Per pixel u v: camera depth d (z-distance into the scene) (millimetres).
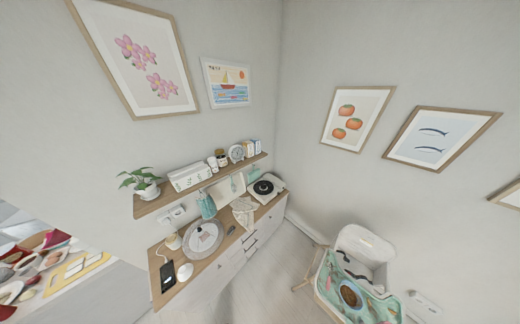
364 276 782
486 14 350
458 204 562
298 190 1376
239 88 761
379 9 498
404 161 630
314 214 1348
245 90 797
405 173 662
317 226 1395
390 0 469
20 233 876
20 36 272
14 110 306
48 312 535
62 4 295
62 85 347
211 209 794
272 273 1260
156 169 632
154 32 426
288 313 1022
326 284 664
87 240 537
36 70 307
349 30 589
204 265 702
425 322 911
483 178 482
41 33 291
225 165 815
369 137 698
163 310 1023
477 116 429
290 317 1002
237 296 1110
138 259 756
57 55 322
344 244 943
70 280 575
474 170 491
